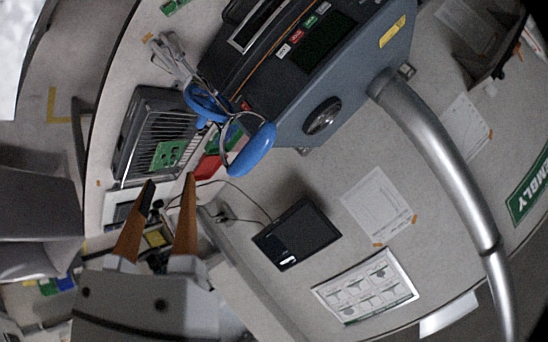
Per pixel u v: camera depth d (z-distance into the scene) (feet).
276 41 1.017
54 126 2.947
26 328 2.836
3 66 0.442
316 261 3.082
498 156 1.457
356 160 2.610
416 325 3.660
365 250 2.649
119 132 1.385
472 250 1.733
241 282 3.610
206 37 1.216
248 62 1.064
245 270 3.748
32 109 2.228
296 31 0.937
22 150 2.498
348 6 0.774
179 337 0.200
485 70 1.174
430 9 1.586
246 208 3.685
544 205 0.864
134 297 0.243
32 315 3.593
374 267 2.573
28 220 1.881
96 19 2.082
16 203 1.752
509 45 0.677
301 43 0.946
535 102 0.845
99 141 1.295
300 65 0.973
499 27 0.928
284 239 2.876
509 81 1.125
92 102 3.368
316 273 3.101
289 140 1.400
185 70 1.357
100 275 0.269
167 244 10.777
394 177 2.357
